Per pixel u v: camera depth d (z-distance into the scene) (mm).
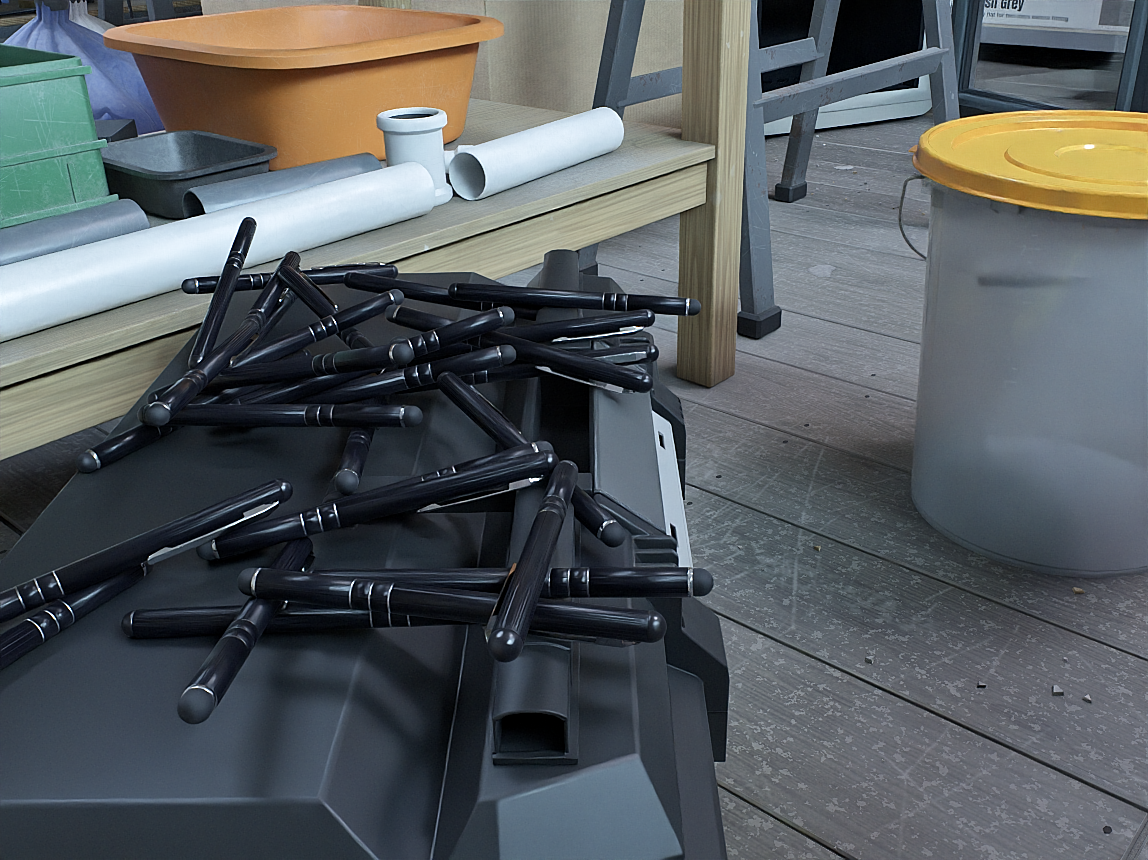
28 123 803
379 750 315
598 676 330
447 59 1011
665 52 1679
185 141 966
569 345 531
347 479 395
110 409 671
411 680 346
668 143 1060
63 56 835
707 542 894
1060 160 798
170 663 341
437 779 320
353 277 588
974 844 614
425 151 859
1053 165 785
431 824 305
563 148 950
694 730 370
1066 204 707
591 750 303
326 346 569
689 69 1038
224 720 317
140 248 681
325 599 324
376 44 925
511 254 894
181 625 347
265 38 1184
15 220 814
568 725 300
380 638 353
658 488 443
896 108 2295
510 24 1430
